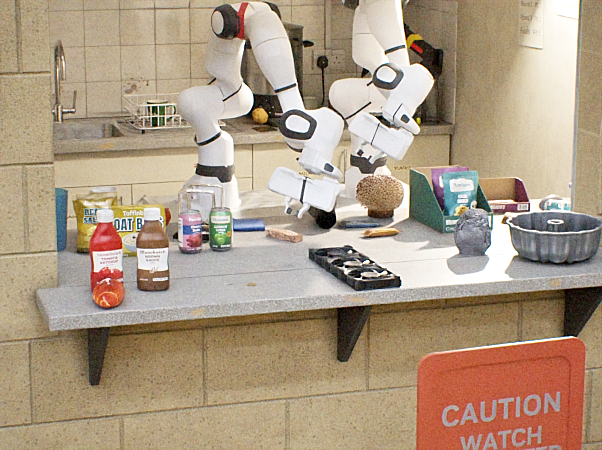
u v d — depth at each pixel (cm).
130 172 602.4
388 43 467.3
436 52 613.9
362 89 484.9
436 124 635.5
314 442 411.7
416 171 453.6
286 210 433.6
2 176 371.6
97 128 636.2
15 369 382.9
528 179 569.1
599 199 421.5
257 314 398.9
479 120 609.8
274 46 438.6
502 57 584.7
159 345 392.7
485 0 596.7
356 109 485.9
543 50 550.0
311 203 431.2
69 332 385.0
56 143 588.4
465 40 618.4
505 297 419.3
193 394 398.5
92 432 392.4
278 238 432.3
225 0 657.5
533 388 208.8
